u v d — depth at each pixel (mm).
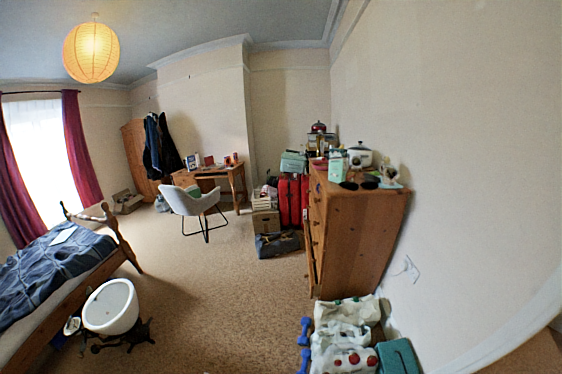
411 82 600
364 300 864
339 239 809
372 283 967
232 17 1304
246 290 1196
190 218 2328
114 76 1678
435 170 541
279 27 1636
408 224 740
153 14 856
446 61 360
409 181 735
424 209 617
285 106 2586
